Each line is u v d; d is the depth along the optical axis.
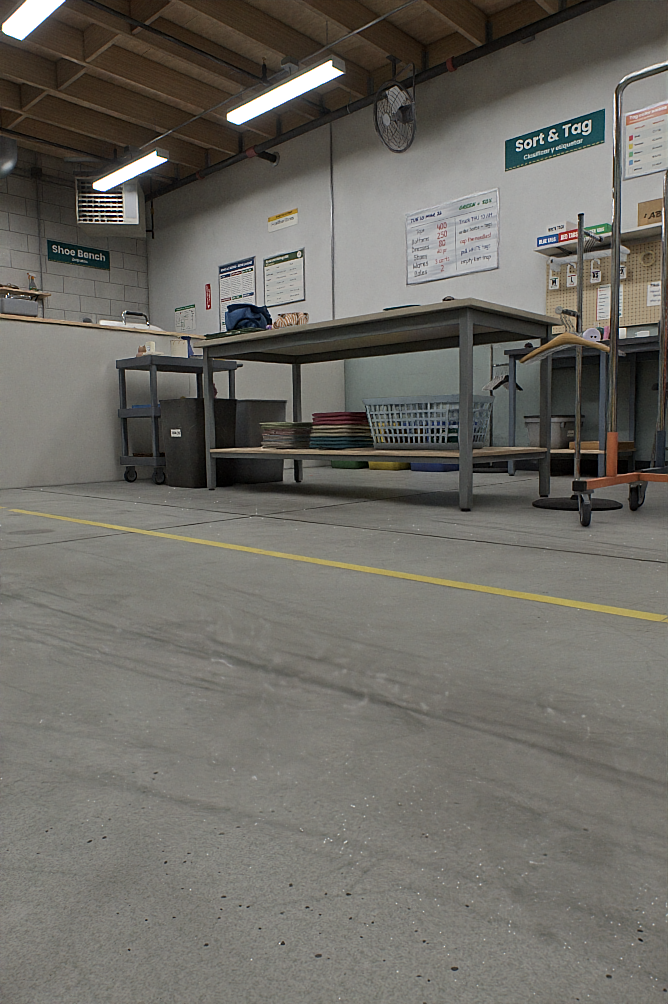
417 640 1.158
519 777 0.699
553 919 0.496
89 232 7.828
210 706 0.893
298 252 7.108
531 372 5.454
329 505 3.232
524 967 0.451
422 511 2.945
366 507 3.126
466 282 5.793
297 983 0.442
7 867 0.564
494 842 0.590
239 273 7.769
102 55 5.660
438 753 0.754
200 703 0.904
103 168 7.751
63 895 0.529
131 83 5.899
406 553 1.964
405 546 2.081
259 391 6.017
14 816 0.640
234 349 3.900
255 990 0.436
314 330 3.452
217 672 1.019
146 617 1.327
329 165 6.735
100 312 8.570
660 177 4.693
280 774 0.714
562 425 4.796
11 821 0.632
